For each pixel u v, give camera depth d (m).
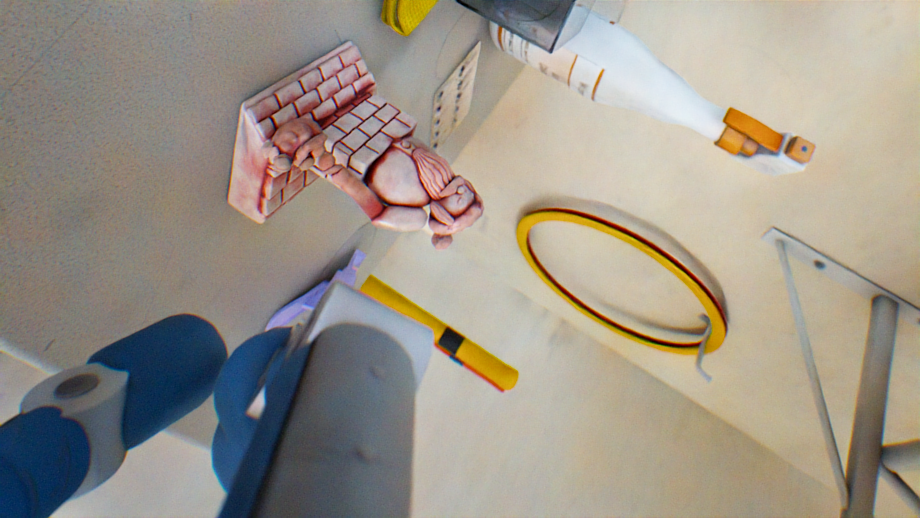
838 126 0.699
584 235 1.161
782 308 0.993
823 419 0.733
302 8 0.270
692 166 0.873
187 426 0.372
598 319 1.275
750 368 1.180
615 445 1.337
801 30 0.643
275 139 0.258
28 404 0.114
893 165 0.696
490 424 1.321
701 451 1.358
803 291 0.935
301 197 0.362
